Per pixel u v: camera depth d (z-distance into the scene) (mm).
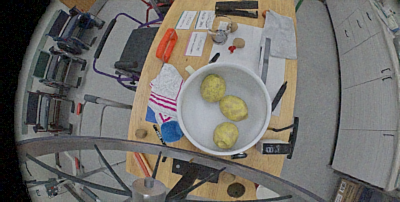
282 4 504
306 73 1301
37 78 532
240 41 446
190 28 497
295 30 498
